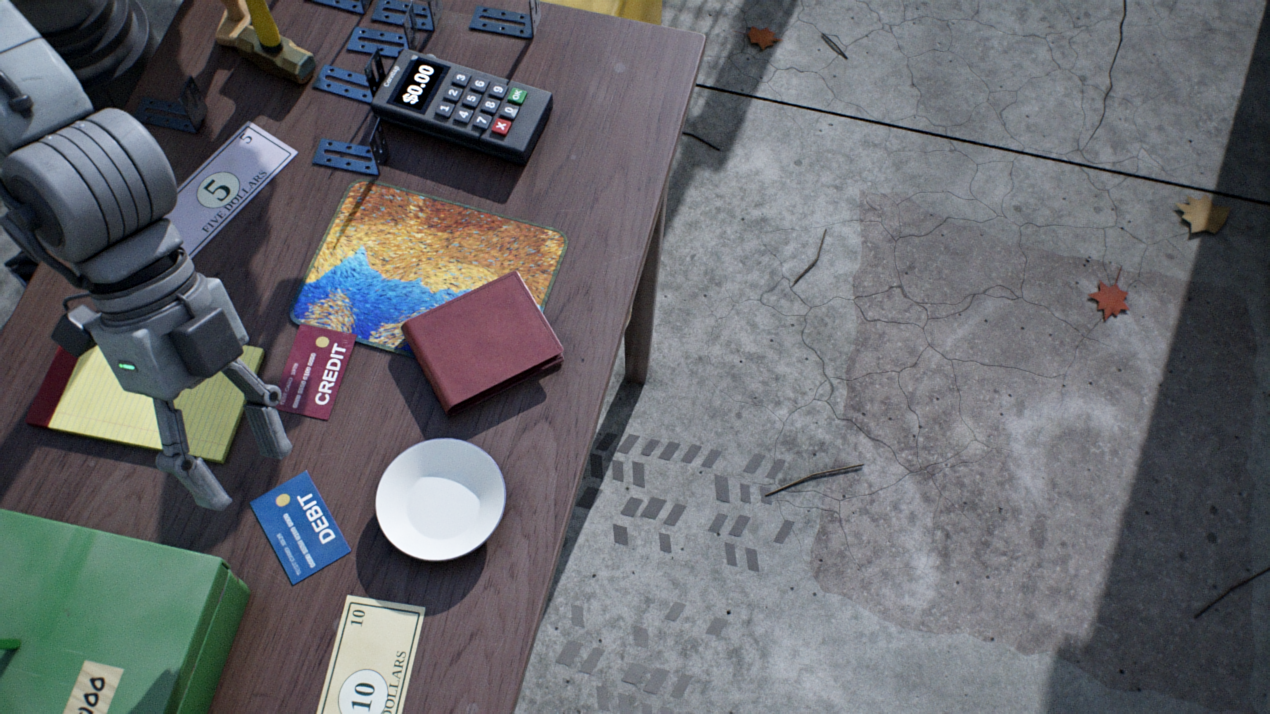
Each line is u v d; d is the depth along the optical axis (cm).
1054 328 194.5
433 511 99.6
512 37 122.7
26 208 68.1
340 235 111.9
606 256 111.4
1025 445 185.5
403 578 97.9
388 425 103.8
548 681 169.1
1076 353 192.4
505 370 103.6
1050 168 208.0
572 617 173.0
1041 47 219.7
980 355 192.2
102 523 99.8
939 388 189.5
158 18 221.2
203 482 78.3
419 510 99.6
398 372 106.0
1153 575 176.5
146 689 85.3
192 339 72.4
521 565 98.4
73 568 89.1
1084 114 213.1
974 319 195.2
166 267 72.6
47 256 69.1
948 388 189.5
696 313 195.0
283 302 109.0
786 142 210.0
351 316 108.2
